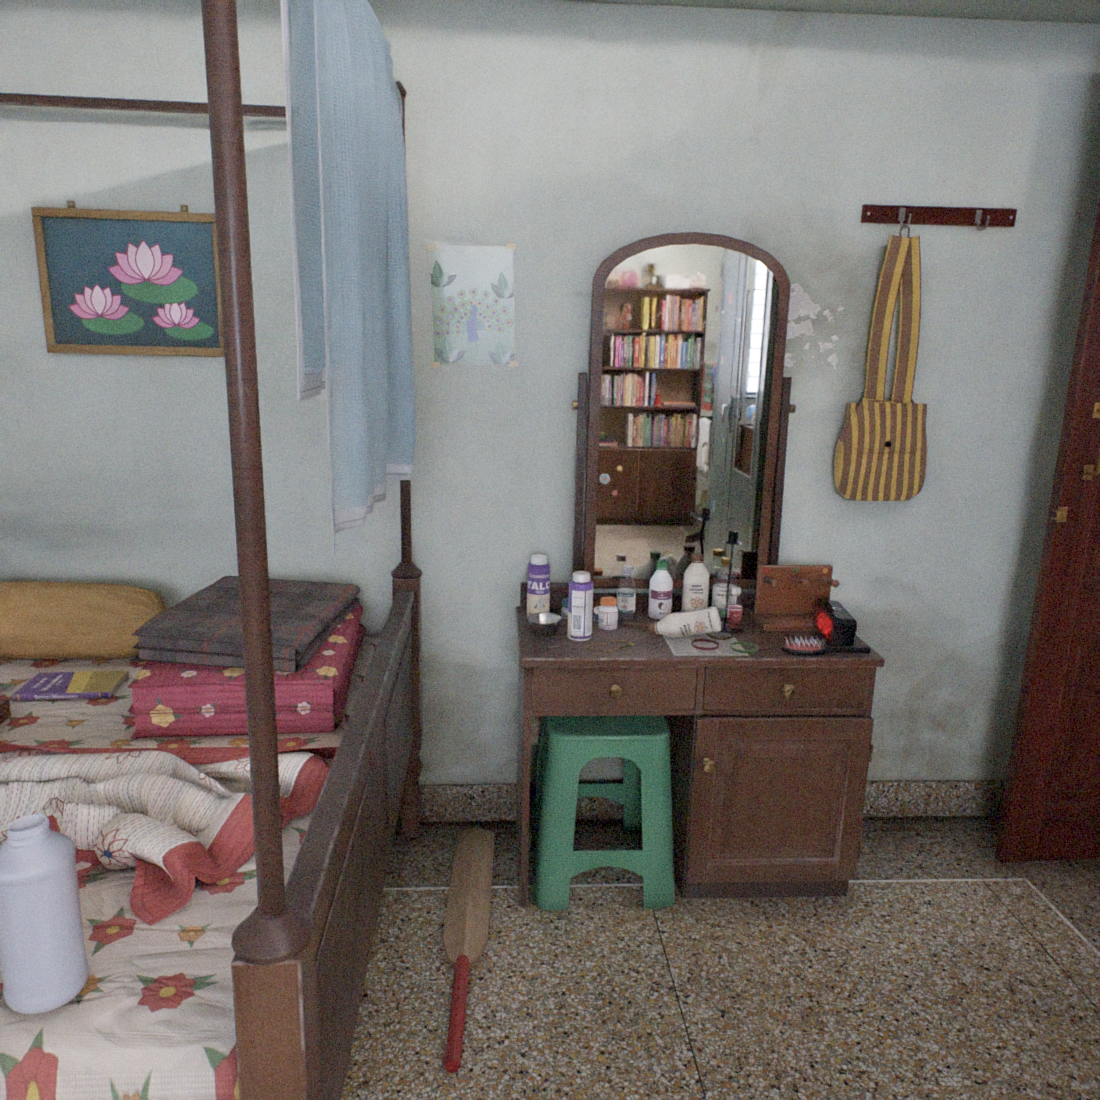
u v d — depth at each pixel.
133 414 2.269
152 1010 1.035
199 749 1.544
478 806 2.576
